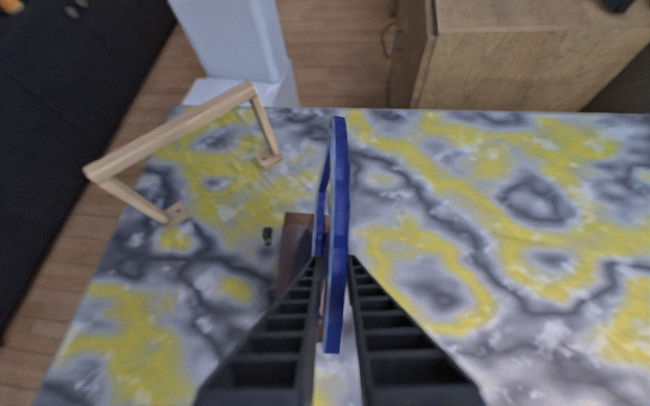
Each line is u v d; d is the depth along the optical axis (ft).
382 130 1.965
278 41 3.599
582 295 1.380
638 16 1.883
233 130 2.106
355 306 0.305
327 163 0.631
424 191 1.720
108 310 1.584
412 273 1.508
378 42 6.037
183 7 3.146
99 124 5.052
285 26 6.637
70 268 4.349
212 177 1.929
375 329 0.264
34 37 3.980
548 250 1.492
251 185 1.867
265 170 1.911
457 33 2.001
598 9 1.954
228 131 2.107
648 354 1.249
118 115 5.432
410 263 1.533
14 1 3.924
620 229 1.503
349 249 1.603
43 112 4.154
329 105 5.350
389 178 1.786
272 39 3.424
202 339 1.465
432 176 1.761
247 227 1.731
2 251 3.779
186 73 6.217
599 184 1.628
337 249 0.388
